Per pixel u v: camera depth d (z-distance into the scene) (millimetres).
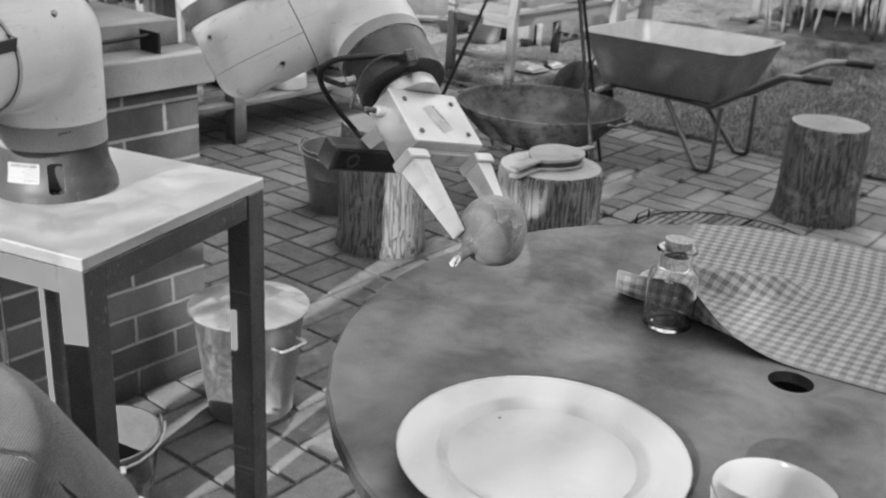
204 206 1277
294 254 3466
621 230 1362
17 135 1222
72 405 1171
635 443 841
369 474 796
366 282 3274
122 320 2427
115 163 1415
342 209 3494
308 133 4952
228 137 4717
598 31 4933
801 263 1278
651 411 912
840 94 6561
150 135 2343
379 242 3446
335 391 915
